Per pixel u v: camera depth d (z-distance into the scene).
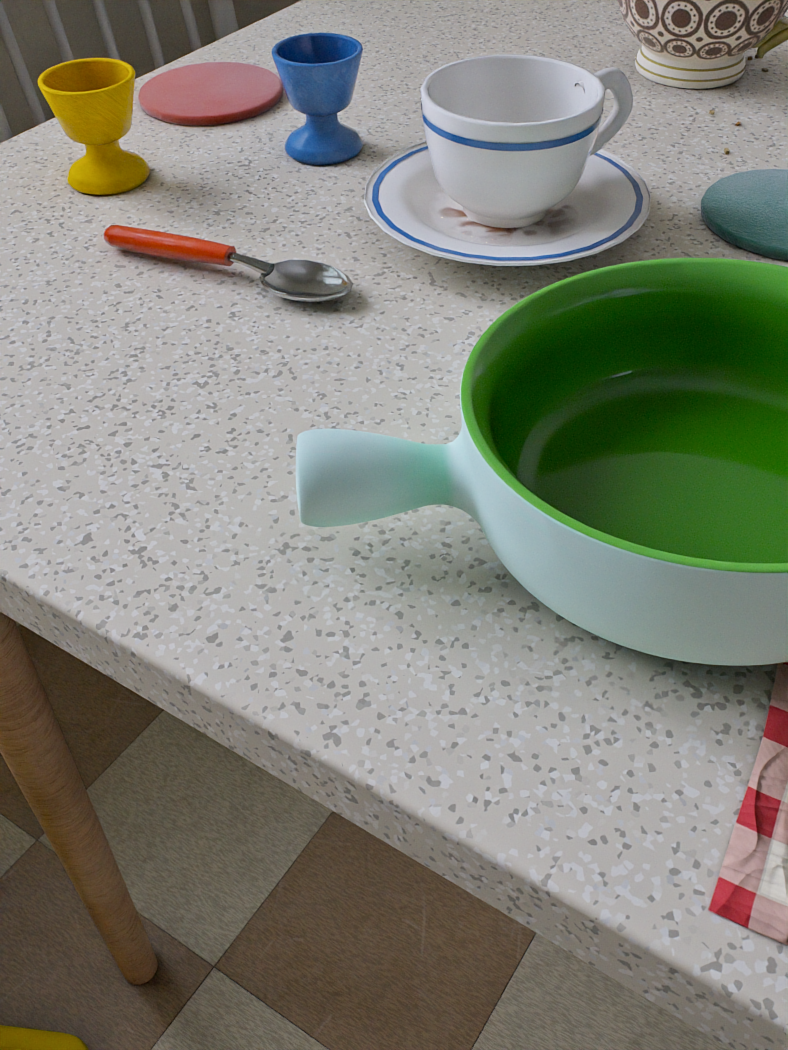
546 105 0.493
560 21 0.715
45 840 1.085
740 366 0.380
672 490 0.346
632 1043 0.928
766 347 0.372
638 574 0.267
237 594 0.330
